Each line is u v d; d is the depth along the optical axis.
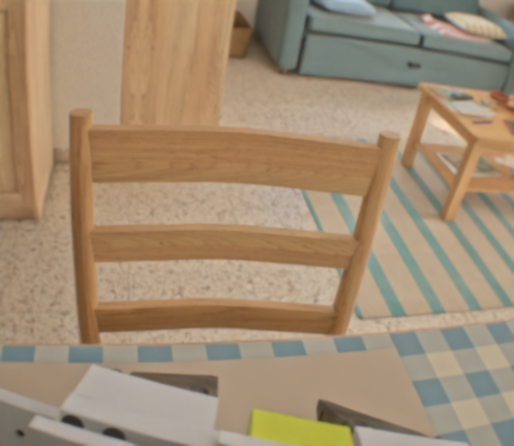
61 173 2.087
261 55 3.674
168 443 0.133
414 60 3.460
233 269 1.787
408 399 0.515
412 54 3.430
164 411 0.147
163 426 0.138
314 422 0.141
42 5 1.605
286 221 2.064
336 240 0.688
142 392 0.154
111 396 0.147
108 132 0.563
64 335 1.430
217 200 2.105
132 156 0.588
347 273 0.719
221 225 0.673
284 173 0.640
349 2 3.233
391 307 1.746
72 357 0.495
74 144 0.558
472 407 0.519
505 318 1.787
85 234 0.617
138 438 0.132
